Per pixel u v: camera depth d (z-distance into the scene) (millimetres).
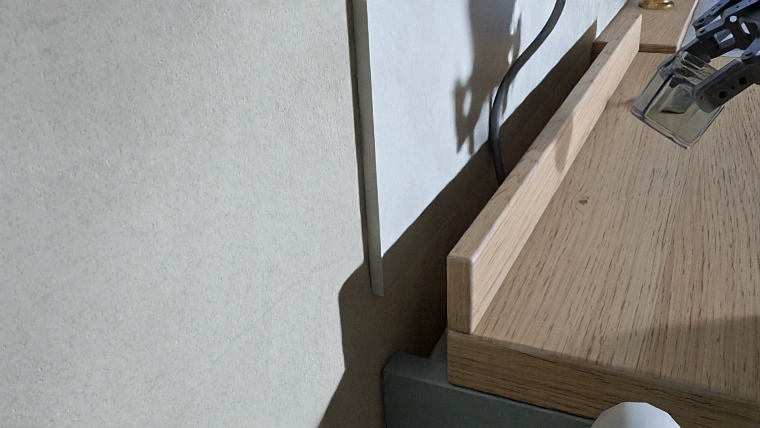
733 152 648
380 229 419
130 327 256
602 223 540
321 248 377
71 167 223
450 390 447
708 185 590
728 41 593
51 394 228
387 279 440
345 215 396
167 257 269
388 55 395
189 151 271
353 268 415
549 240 521
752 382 377
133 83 241
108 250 242
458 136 521
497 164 597
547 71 747
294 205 346
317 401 398
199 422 302
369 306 444
